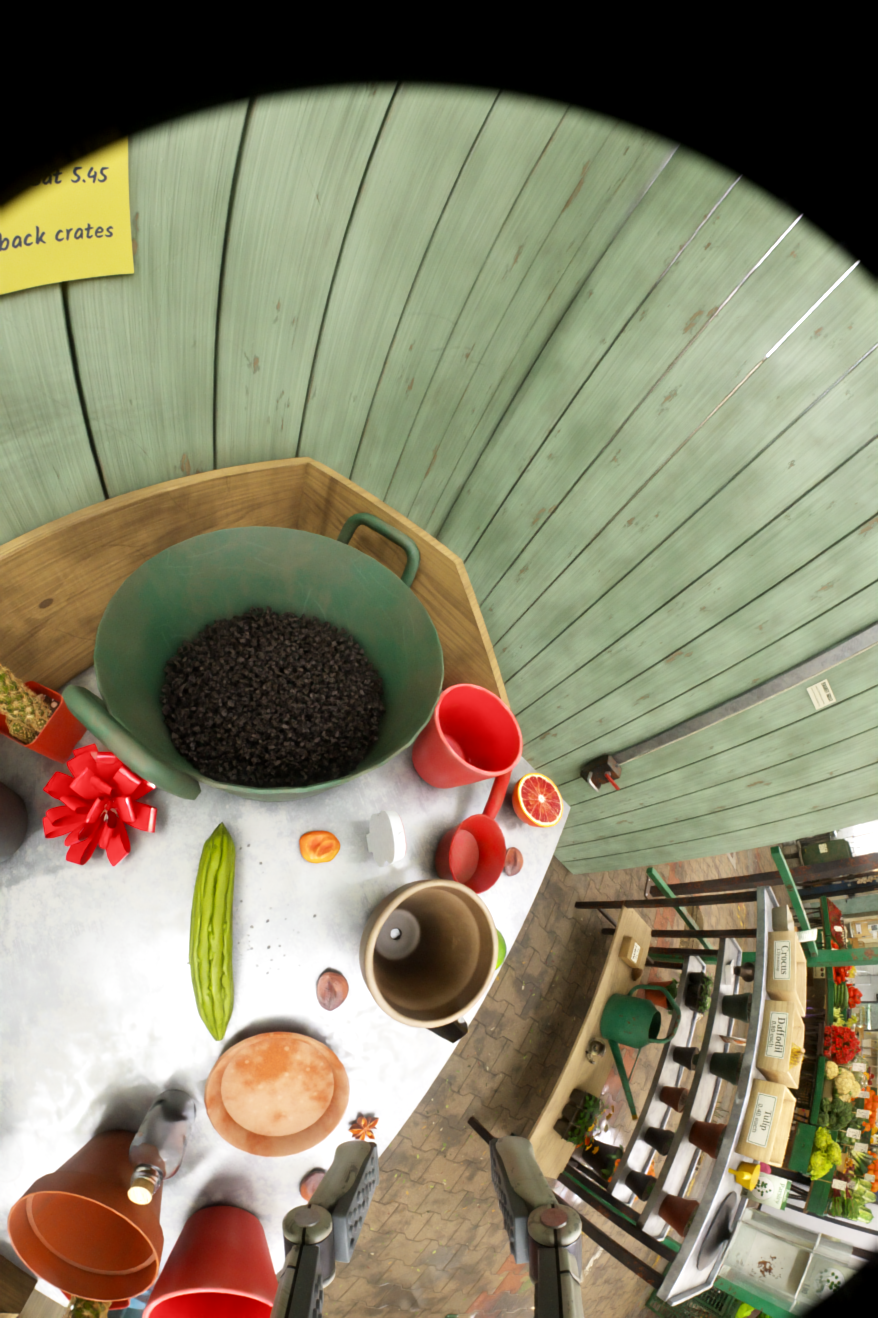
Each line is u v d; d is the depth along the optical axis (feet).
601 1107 2.201
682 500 1.299
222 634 1.041
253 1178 0.499
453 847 1.140
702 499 1.215
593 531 1.804
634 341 0.792
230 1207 0.424
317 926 0.884
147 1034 0.587
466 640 1.160
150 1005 0.622
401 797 1.149
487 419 1.491
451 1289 1.521
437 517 2.273
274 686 1.005
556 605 2.389
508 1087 3.203
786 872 2.095
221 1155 0.505
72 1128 0.377
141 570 0.649
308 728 1.021
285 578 1.050
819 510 0.766
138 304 0.225
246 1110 0.582
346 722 1.086
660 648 2.041
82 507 0.523
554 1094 2.467
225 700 0.937
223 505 0.841
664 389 0.908
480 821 1.106
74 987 0.551
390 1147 2.468
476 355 0.942
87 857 0.660
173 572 0.758
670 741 2.420
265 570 0.995
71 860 0.628
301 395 0.717
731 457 0.943
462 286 0.555
